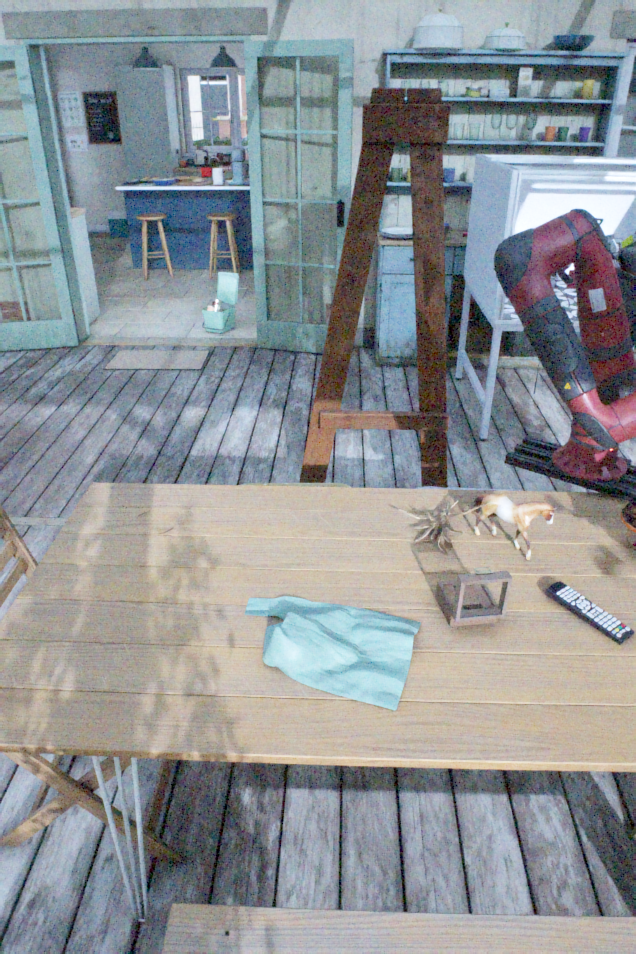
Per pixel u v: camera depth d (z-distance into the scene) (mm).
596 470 1870
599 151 4331
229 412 4135
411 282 4495
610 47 4127
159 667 1295
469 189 4559
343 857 1714
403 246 4381
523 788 1888
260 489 1882
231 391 4427
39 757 1511
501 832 1772
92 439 3807
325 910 1178
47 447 3722
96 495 1852
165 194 7150
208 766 1952
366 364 4871
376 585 1515
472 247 3998
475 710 1205
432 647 1344
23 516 3114
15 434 3866
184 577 1538
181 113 8796
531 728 1170
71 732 1160
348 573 1553
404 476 3444
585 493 1866
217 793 1875
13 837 1704
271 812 1824
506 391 4440
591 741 1145
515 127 4368
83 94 8697
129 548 1636
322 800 1856
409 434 3869
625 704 1215
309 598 1476
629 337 1509
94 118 8851
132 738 1150
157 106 8260
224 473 3467
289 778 1917
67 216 4946
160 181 6888
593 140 4388
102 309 6135
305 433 3878
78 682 1260
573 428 1882
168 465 3541
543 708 1209
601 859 1704
